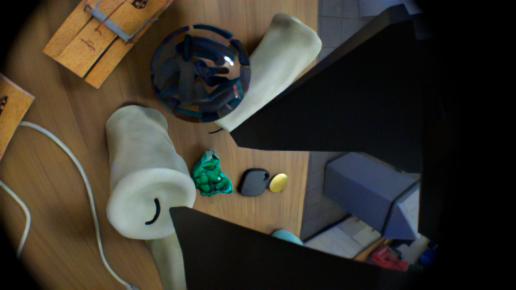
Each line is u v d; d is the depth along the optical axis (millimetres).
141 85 179
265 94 179
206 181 212
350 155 1798
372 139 73
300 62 176
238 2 185
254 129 93
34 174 165
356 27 1362
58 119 160
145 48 169
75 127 168
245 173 261
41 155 163
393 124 66
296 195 331
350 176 1557
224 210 276
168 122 201
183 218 58
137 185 90
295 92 73
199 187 219
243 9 190
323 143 83
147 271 261
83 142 175
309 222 2023
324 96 70
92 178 189
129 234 99
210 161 213
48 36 135
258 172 264
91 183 191
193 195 110
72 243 203
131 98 179
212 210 267
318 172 1770
